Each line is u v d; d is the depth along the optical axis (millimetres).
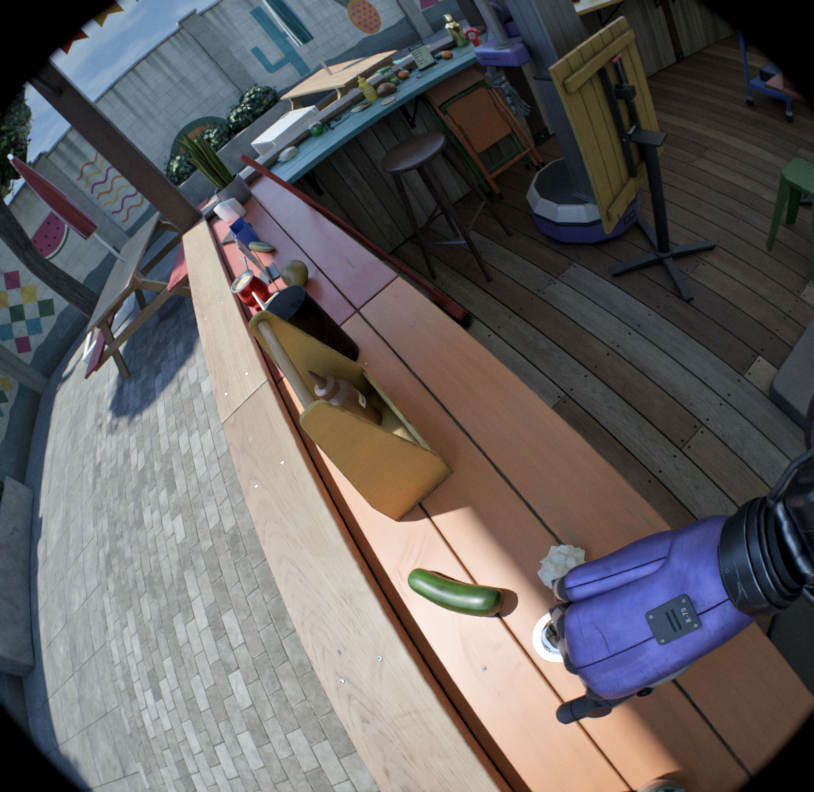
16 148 3551
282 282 1279
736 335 1466
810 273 1324
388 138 2226
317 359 762
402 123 2197
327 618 635
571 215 1901
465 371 805
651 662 279
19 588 3238
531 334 1956
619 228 1884
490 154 2579
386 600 639
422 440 696
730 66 2256
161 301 3492
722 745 329
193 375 3236
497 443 707
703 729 356
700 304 1608
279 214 1584
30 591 3368
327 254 1235
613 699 334
